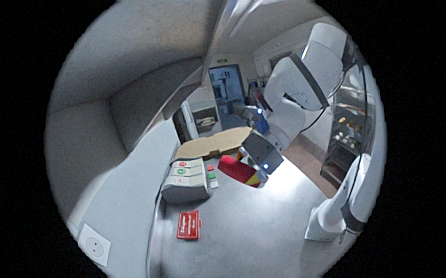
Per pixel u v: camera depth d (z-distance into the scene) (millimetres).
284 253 143
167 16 54
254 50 2326
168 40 114
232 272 136
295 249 136
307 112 1495
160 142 640
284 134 193
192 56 226
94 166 143
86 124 129
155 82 243
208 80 2774
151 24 57
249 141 256
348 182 84
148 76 231
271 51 1718
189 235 273
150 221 283
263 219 288
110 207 148
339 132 839
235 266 155
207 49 201
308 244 124
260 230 253
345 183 96
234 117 5234
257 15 688
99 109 181
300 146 1915
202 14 68
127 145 296
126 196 231
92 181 122
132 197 257
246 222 298
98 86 114
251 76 2867
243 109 172
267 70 2289
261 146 215
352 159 552
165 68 233
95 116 165
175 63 233
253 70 2790
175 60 218
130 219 198
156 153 549
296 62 114
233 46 2033
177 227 306
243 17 758
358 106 384
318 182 1014
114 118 251
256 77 2893
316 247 94
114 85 170
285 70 137
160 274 112
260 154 205
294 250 134
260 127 203
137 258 111
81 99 89
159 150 598
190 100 2925
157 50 133
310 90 118
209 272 144
